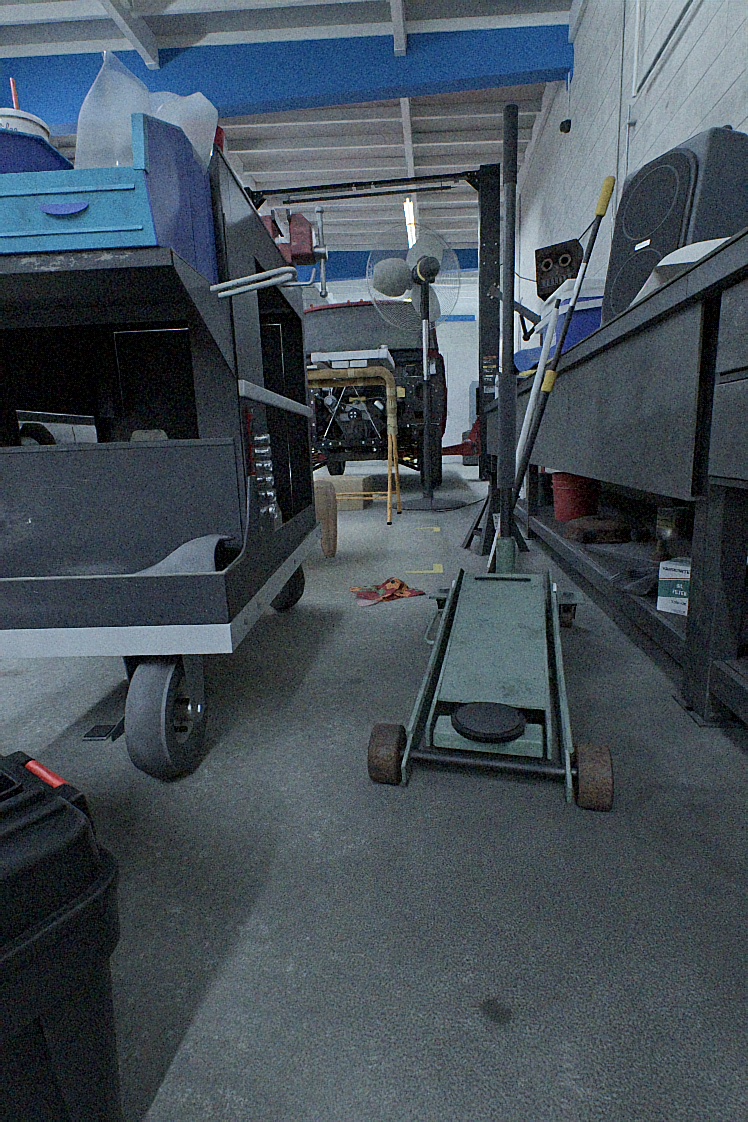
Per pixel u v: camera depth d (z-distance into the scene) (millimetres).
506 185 1535
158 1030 535
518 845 758
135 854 770
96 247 682
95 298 889
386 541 3135
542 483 3386
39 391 1503
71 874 367
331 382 4165
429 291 4681
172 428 1818
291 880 713
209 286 831
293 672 1369
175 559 875
